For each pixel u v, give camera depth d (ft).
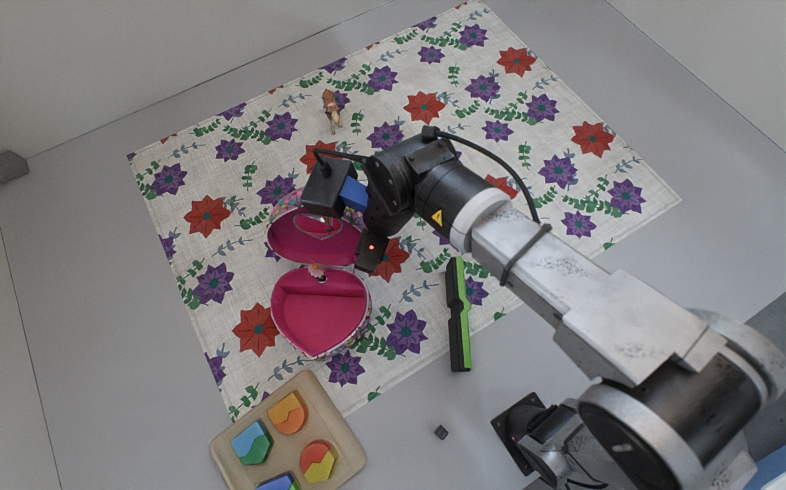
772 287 2.049
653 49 2.689
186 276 2.117
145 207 2.288
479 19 2.820
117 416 1.864
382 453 1.788
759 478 3.575
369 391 1.885
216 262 2.146
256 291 2.082
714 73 2.486
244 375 1.922
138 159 2.411
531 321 2.003
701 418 0.574
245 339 1.988
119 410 1.874
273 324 2.014
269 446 1.728
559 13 2.835
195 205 2.283
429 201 0.923
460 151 2.393
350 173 1.367
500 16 2.833
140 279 2.121
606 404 0.623
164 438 1.825
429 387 1.891
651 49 2.689
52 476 1.747
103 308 2.064
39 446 1.765
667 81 2.581
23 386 1.850
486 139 2.424
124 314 2.050
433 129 0.996
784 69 2.170
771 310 4.419
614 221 2.202
